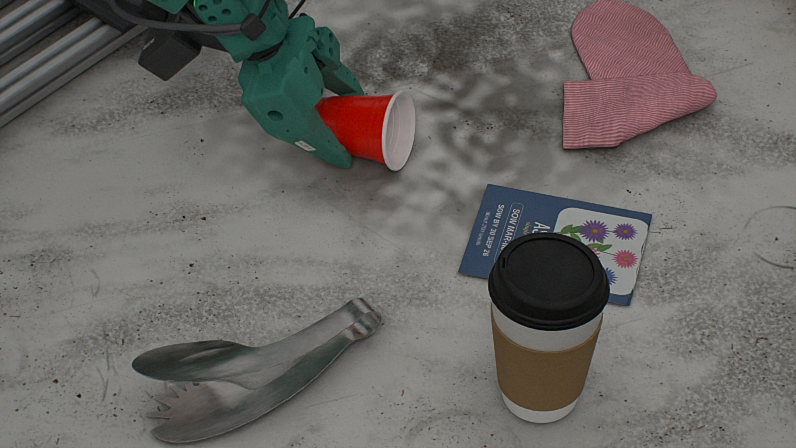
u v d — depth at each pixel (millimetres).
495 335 1120
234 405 1164
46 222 1274
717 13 1428
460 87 1369
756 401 1173
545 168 1313
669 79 1351
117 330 1209
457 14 1425
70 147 1324
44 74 1344
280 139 1256
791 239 1268
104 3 1388
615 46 1395
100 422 1158
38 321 1214
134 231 1269
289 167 1312
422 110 1352
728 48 1401
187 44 1263
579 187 1300
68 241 1262
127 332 1208
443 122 1344
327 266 1248
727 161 1319
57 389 1176
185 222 1275
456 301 1228
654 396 1175
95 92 1363
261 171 1309
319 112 1302
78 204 1286
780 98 1364
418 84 1371
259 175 1306
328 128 1273
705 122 1346
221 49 1271
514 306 1086
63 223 1273
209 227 1272
